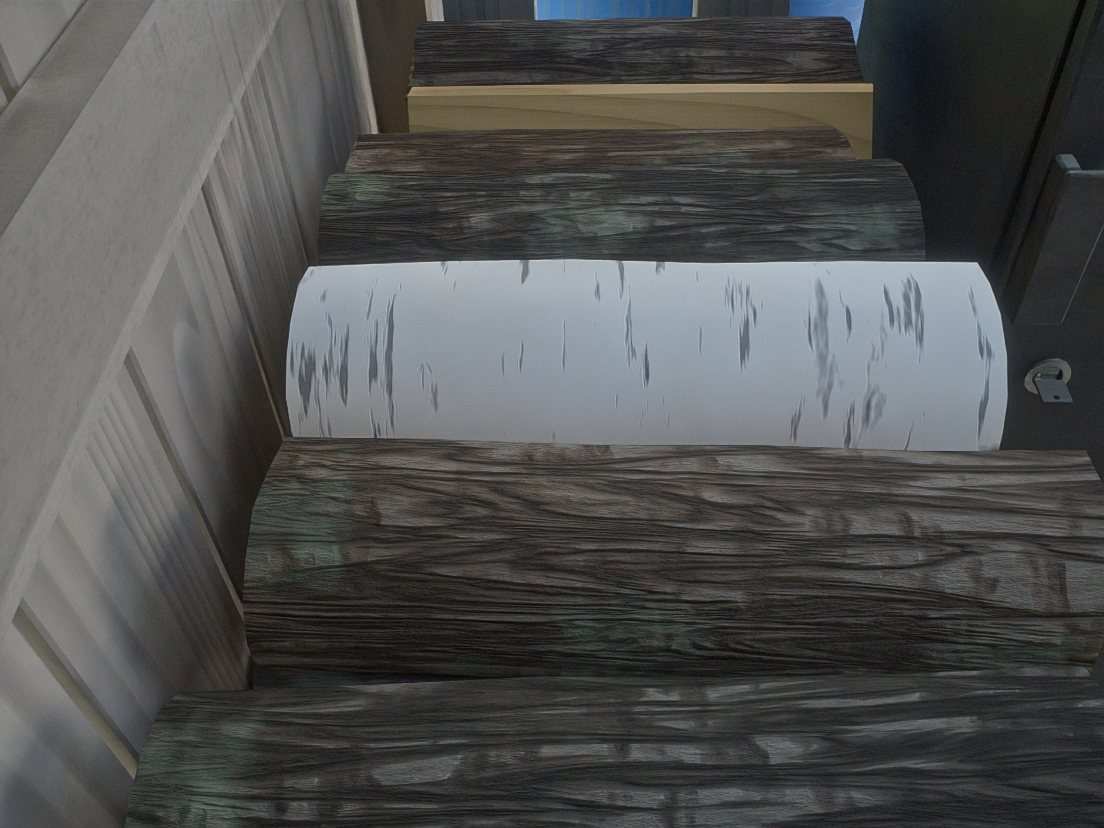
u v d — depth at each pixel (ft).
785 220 2.100
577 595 1.482
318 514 1.504
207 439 1.997
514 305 1.804
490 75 2.861
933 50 2.659
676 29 2.948
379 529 1.499
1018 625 1.455
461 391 1.795
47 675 1.387
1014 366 2.450
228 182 2.118
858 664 1.503
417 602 1.502
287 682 1.609
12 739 1.297
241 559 2.189
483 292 1.823
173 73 1.523
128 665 1.638
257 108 2.305
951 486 1.492
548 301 1.807
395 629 1.517
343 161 3.129
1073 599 1.444
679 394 1.778
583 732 1.282
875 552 1.461
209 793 1.225
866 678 1.381
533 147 2.533
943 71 2.587
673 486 1.509
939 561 1.455
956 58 2.492
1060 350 2.409
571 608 1.487
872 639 1.477
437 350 1.794
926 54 2.715
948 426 1.777
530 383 1.788
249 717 1.312
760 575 1.463
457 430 1.823
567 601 1.485
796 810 1.205
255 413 2.290
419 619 1.511
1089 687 1.349
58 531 1.423
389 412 1.815
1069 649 1.465
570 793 1.221
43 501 1.152
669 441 1.825
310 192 2.753
